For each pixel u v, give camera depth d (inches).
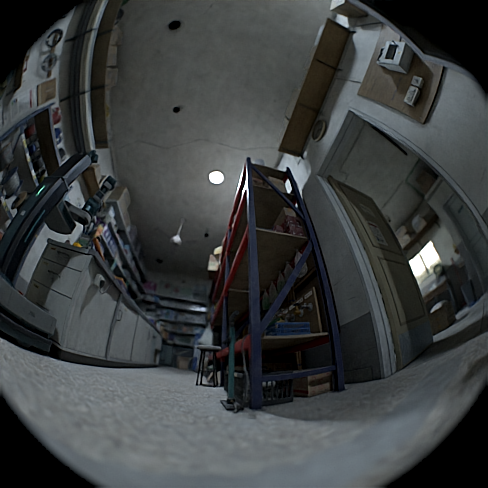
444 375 6.32
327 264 59.21
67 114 48.07
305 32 50.98
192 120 104.73
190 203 163.79
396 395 11.28
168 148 120.31
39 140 34.71
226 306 83.55
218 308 109.67
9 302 8.57
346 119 52.00
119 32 32.94
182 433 10.99
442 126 14.20
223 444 9.56
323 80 57.09
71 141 61.96
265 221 87.73
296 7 34.63
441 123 14.16
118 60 56.96
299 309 53.74
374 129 82.75
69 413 4.55
